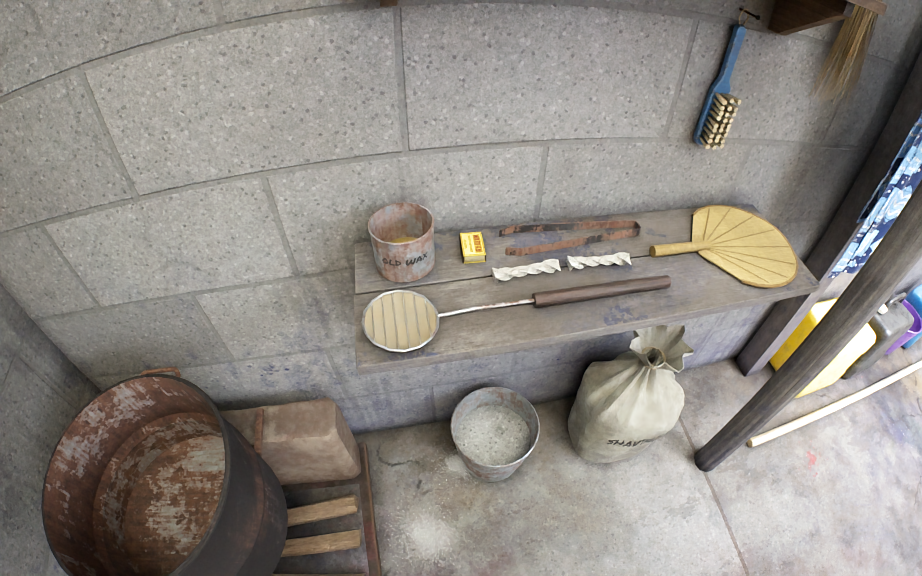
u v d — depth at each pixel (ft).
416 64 1.862
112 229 2.015
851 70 2.062
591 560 3.581
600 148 2.428
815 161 2.842
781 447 4.302
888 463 4.038
